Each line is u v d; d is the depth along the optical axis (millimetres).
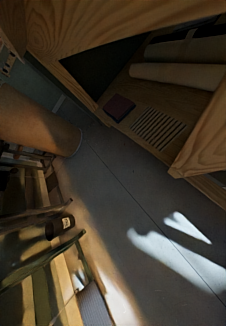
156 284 507
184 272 459
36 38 246
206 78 329
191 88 417
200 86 363
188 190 551
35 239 929
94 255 775
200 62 392
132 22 71
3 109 600
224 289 370
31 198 1061
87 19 96
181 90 442
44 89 1826
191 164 203
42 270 668
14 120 667
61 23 128
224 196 280
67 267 902
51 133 929
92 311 540
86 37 121
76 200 1064
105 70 732
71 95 712
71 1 88
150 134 469
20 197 1150
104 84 809
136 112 561
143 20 66
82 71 645
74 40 144
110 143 991
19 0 126
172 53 442
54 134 957
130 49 727
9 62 1313
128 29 78
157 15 58
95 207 898
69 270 878
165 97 481
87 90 759
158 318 458
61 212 1101
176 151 396
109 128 1055
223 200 279
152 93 532
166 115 448
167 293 470
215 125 81
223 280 380
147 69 495
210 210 472
